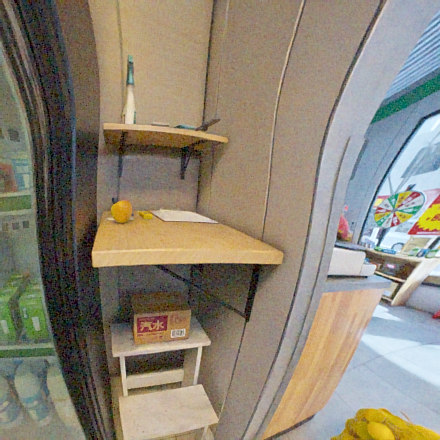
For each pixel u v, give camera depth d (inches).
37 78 7.12
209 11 28.54
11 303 18.45
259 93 20.22
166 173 38.51
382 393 50.32
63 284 11.70
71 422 26.42
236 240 22.80
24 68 6.97
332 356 32.22
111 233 21.52
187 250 17.93
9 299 18.03
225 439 36.30
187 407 36.49
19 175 14.08
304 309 21.29
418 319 95.60
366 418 28.47
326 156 14.46
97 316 31.39
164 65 29.35
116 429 41.36
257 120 21.35
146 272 46.10
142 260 17.21
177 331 35.16
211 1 28.29
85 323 17.66
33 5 7.34
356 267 26.30
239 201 28.36
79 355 15.09
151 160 36.64
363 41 12.12
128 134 26.47
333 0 13.89
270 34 18.50
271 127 19.46
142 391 51.10
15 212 13.56
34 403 23.65
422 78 109.30
